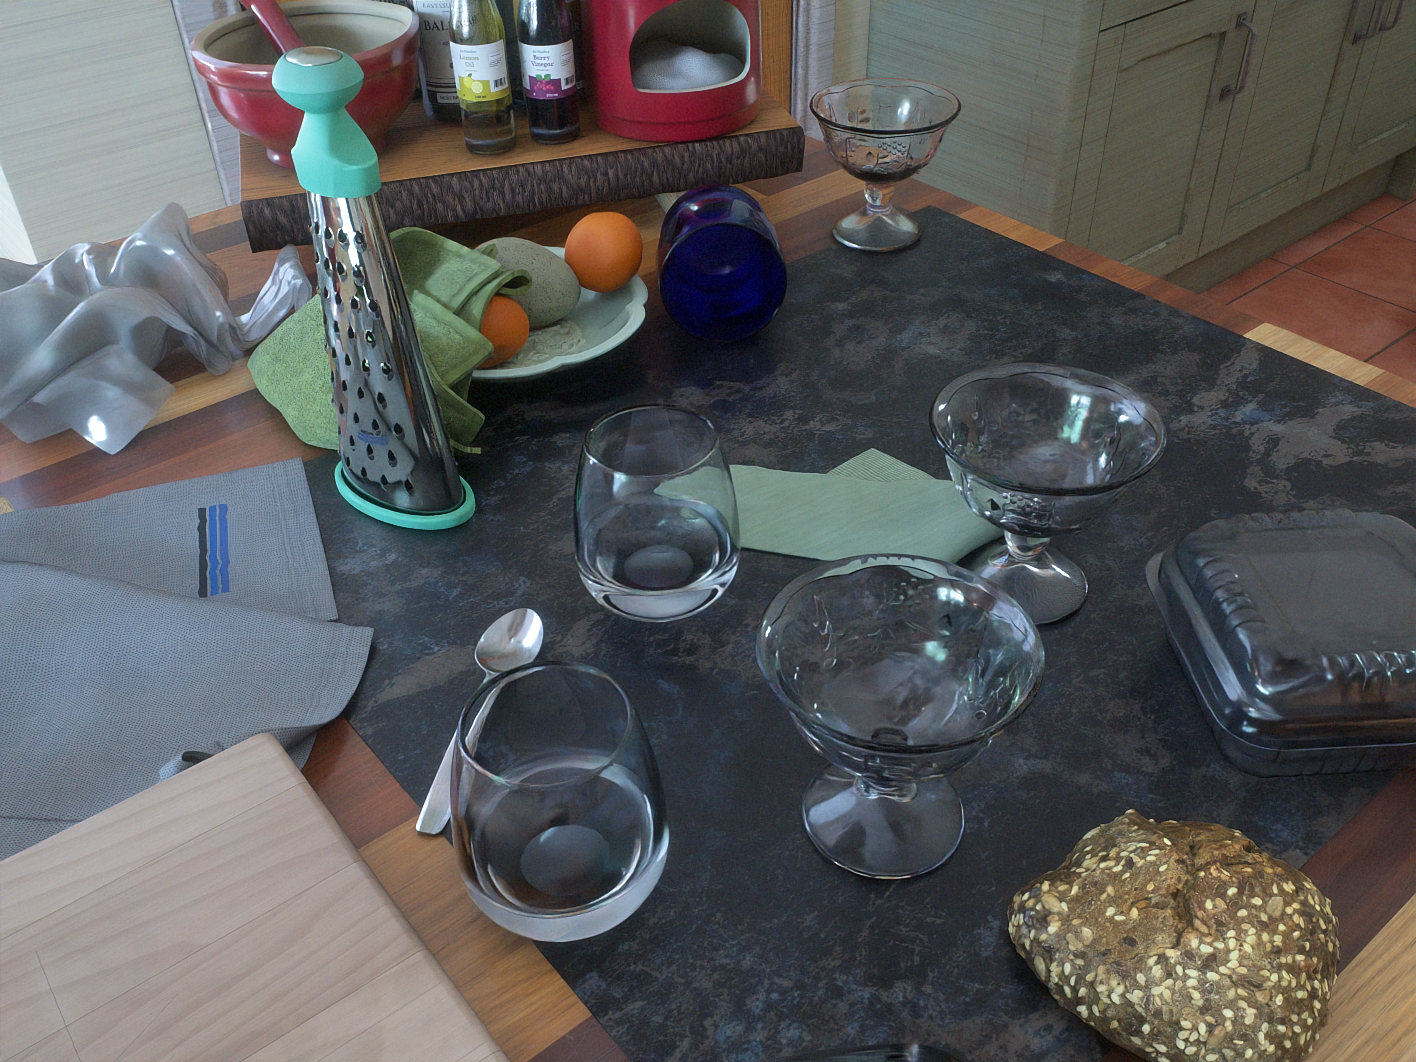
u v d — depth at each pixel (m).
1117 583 0.663
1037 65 2.090
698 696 0.607
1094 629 0.637
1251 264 2.882
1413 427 0.767
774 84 2.263
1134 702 0.597
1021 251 0.959
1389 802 0.549
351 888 0.473
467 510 0.713
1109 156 2.236
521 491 0.738
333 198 0.614
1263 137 2.550
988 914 0.510
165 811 0.503
